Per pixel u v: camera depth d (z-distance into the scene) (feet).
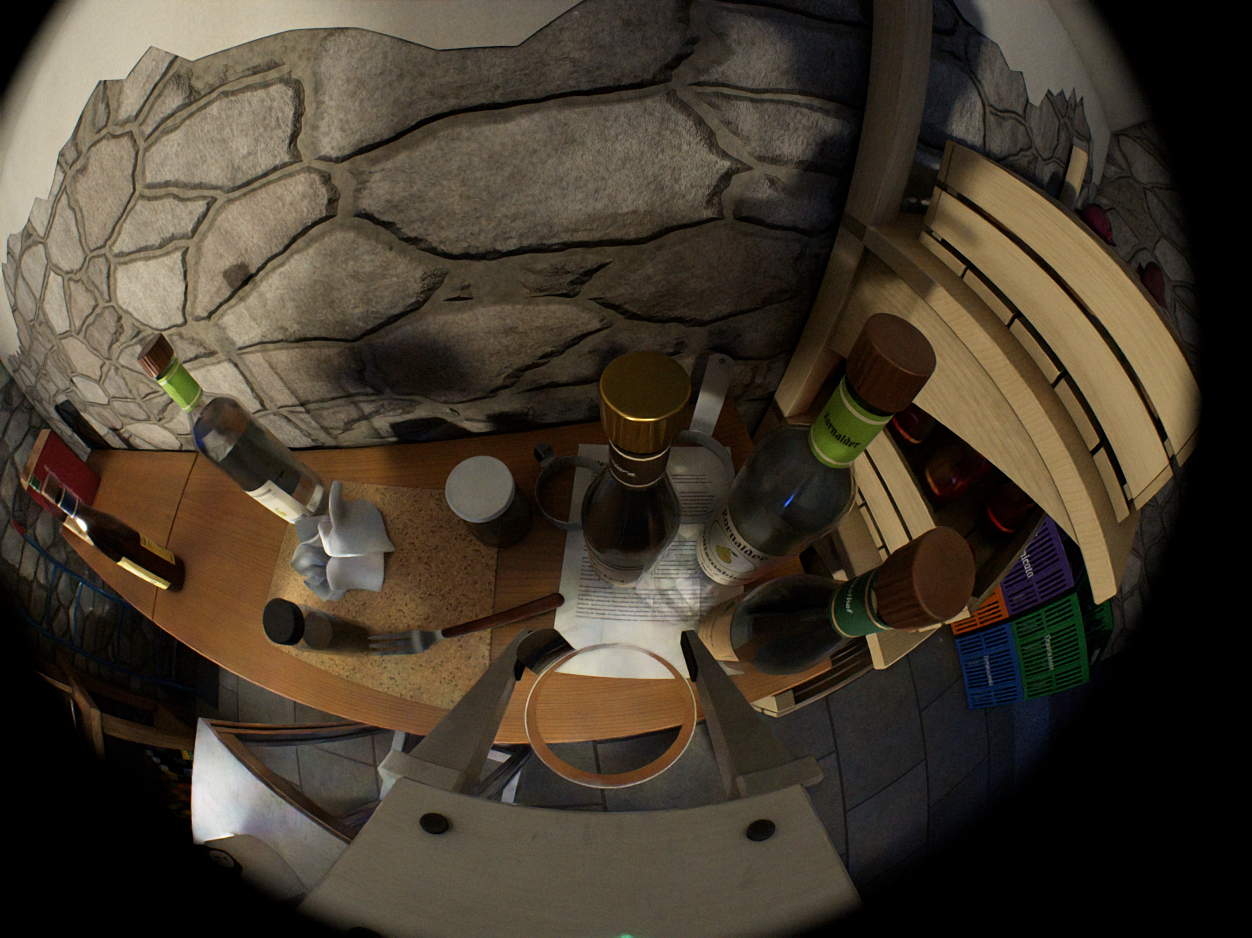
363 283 0.906
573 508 1.180
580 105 0.675
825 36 0.528
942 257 0.633
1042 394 0.301
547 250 0.925
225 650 0.641
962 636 1.745
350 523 0.993
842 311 1.000
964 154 0.453
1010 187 0.344
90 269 0.507
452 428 1.414
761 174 0.816
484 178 0.768
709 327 1.189
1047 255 0.283
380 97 0.587
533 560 1.055
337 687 0.677
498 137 0.705
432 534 1.122
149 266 0.644
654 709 0.673
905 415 1.091
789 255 1.009
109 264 0.551
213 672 1.991
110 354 0.795
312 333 0.992
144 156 0.416
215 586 0.841
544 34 0.554
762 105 0.682
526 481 1.269
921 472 1.005
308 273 0.847
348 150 0.652
